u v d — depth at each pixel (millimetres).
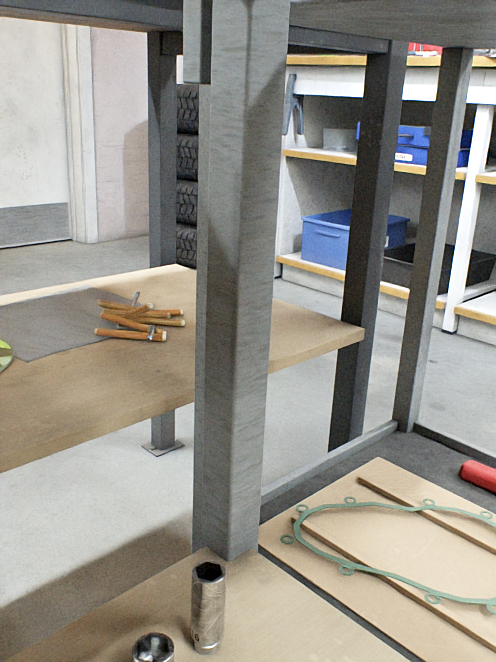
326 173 2876
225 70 409
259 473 521
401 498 808
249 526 532
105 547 1162
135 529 1213
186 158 2771
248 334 465
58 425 661
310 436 1570
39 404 701
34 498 1289
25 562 1117
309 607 483
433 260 895
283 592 497
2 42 2865
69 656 433
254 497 526
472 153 2093
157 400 723
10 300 1023
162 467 1414
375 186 911
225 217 439
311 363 1992
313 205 2875
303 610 480
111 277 1169
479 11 466
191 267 2928
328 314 2439
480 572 700
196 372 670
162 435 1458
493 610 649
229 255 444
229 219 437
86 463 1415
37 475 1364
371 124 894
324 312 2459
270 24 398
